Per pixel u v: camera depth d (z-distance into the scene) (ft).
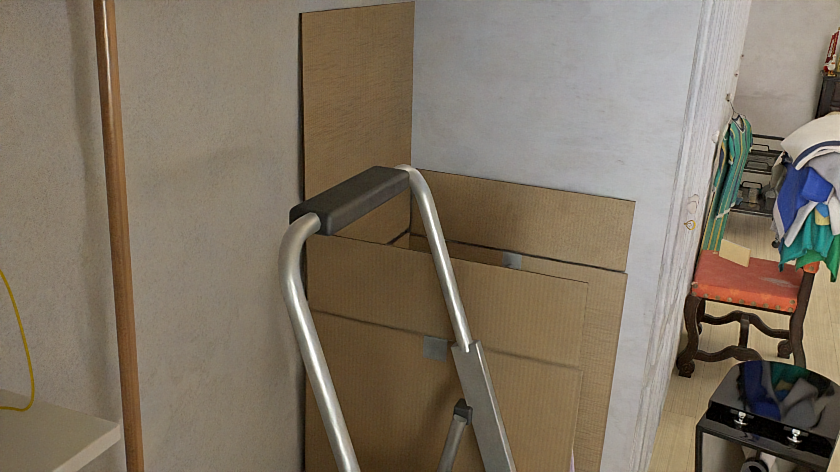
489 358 4.772
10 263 3.034
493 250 6.348
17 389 3.168
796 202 10.894
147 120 3.598
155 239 3.785
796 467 9.423
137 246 3.677
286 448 5.387
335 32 4.986
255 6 4.213
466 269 4.620
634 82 5.702
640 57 5.641
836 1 19.863
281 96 4.594
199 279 4.161
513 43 5.935
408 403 5.070
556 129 5.996
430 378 4.959
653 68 5.630
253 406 4.890
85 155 3.291
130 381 3.546
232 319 4.512
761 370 9.336
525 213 6.190
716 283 11.828
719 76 9.717
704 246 13.549
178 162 3.846
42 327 3.233
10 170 2.964
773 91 20.931
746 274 12.172
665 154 5.762
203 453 4.468
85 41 3.190
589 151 5.953
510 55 5.967
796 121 20.930
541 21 5.818
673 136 5.707
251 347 4.752
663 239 5.935
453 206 6.389
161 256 3.847
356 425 5.266
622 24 5.623
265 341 4.892
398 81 5.968
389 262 4.795
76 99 3.198
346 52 5.155
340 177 5.320
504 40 5.953
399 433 5.160
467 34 6.041
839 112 18.759
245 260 4.534
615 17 5.627
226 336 4.485
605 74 5.759
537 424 4.779
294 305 3.077
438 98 6.264
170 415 4.126
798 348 11.671
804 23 20.246
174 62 3.700
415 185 4.199
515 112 6.073
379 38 5.571
